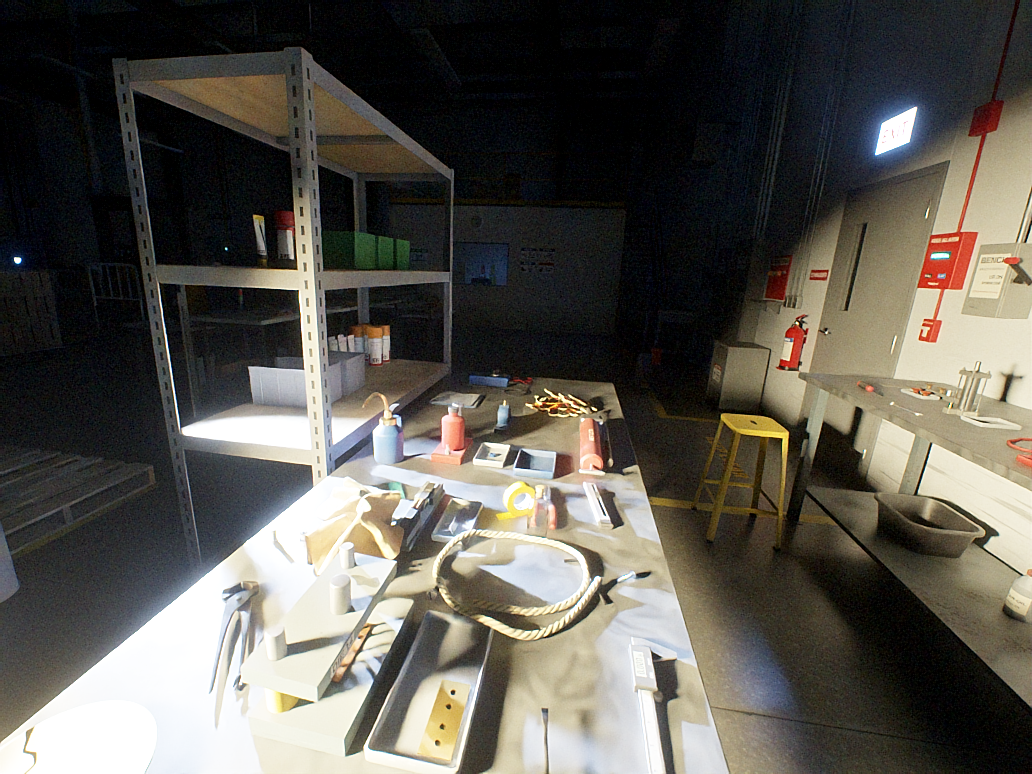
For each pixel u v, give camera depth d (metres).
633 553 0.803
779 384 4.338
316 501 0.932
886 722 1.424
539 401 1.579
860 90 3.356
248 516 2.453
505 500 0.900
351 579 0.576
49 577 1.909
